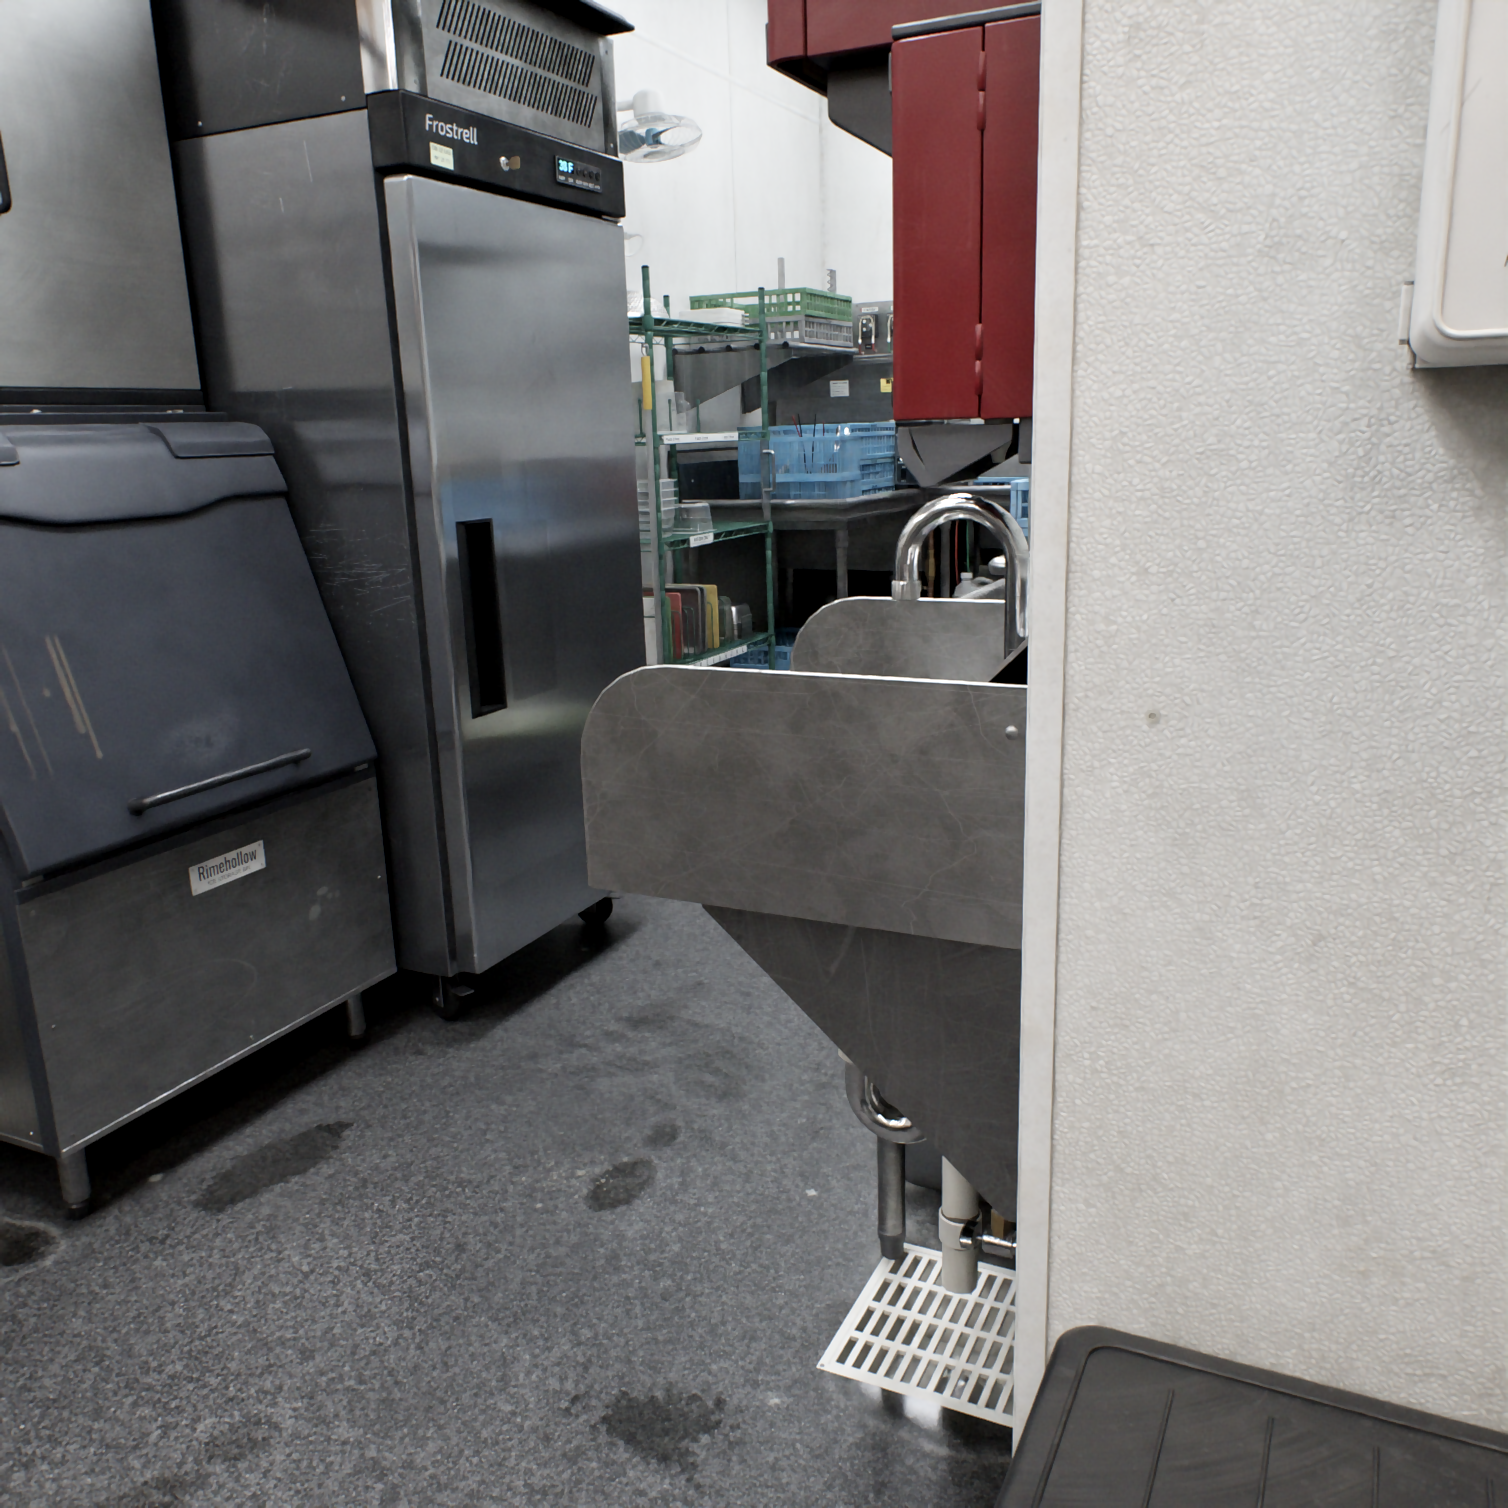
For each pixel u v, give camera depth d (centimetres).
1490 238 59.4
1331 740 79.8
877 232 619.4
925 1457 156.2
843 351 530.8
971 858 95.2
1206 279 76.8
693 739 103.2
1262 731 81.4
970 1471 153.9
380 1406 167.2
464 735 251.4
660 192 493.4
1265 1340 90.8
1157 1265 93.1
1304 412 76.2
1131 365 79.7
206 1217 209.3
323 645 246.8
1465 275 60.1
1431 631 76.0
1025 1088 94.0
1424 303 61.3
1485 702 75.6
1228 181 75.1
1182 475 79.9
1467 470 73.3
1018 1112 103.0
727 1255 195.4
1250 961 85.1
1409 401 73.8
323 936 246.2
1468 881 78.3
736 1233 200.7
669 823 106.1
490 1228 203.9
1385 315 73.3
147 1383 172.7
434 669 248.4
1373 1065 83.2
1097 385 80.9
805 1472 154.5
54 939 195.4
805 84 102.6
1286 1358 90.5
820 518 491.5
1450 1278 84.3
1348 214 72.9
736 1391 167.8
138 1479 156.8
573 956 308.9
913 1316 180.8
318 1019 279.6
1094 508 82.7
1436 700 76.7
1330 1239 87.1
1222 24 73.4
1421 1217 84.1
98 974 202.7
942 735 93.9
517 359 257.2
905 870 97.7
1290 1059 85.4
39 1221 209.8
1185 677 82.7
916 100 84.0
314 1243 201.6
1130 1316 95.0
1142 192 77.2
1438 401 73.1
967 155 83.4
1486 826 77.1
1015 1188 104.7
